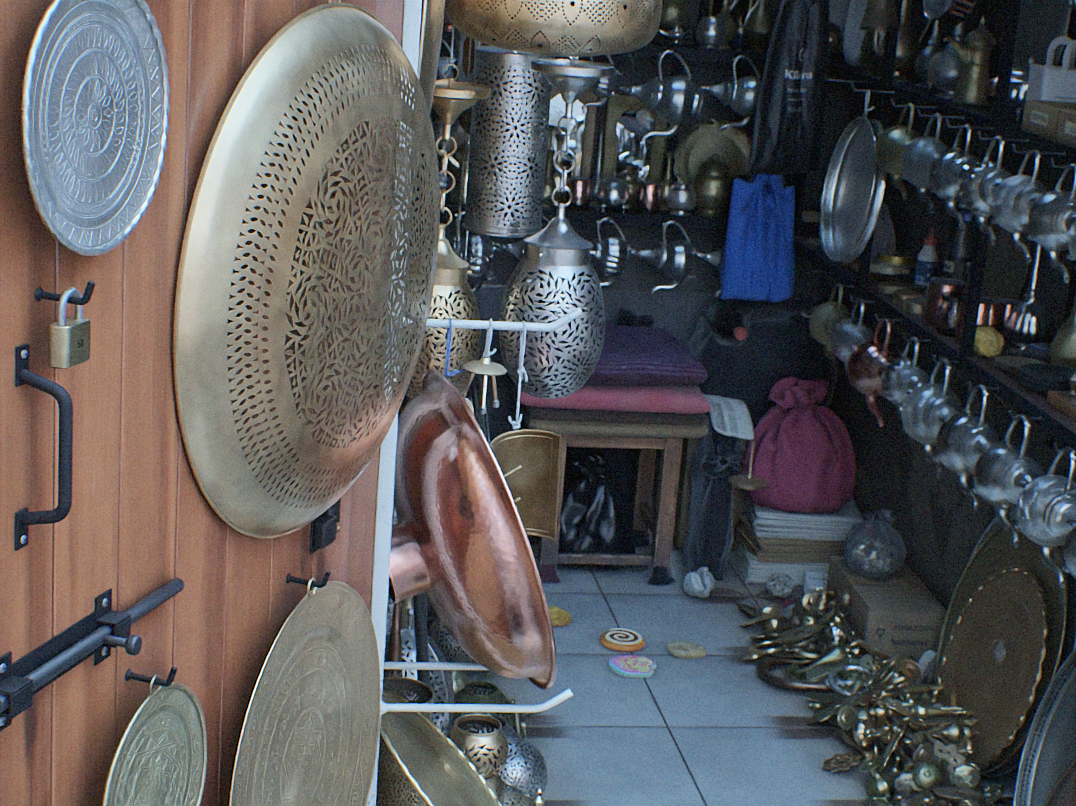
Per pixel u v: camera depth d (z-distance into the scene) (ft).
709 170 17.089
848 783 13.112
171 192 5.570
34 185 4.646
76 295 4.950
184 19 5.490
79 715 5.508
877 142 13.720
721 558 16.710
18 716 5.179
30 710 5.236
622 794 12.701
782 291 16.658
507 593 7.344
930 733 13.013
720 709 14.143
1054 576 12.976
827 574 16.660
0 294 4.787
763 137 15.579
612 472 17.641
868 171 14.524
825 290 18.194
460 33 11.456
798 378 17.187
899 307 14.471
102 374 5.341
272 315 5.885
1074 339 12.458
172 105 5.498
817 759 13.443
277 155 6.229
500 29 8.029
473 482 7.332
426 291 6.925
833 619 15.243
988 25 14.598
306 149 6.442
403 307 6.672
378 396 7.337
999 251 14.167
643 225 16.978
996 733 13.036
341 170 6.084
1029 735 12.186
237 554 6.395
